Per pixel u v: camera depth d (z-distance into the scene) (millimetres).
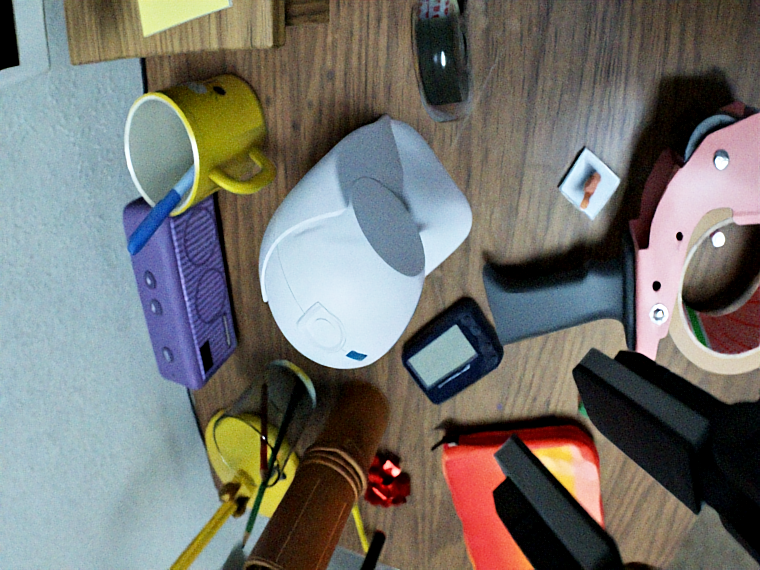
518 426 391
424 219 289
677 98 246
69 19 284
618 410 89
